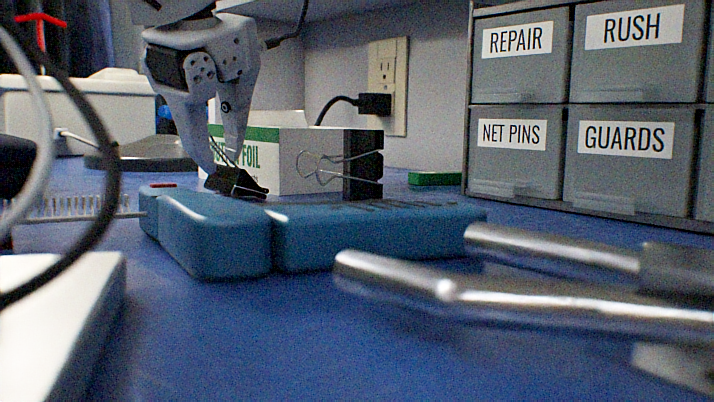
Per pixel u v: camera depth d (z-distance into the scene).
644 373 0.146
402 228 0.245
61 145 0.757
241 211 0.223
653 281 0.167
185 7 0.362
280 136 0.443
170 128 0.959
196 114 0.389
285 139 0.446
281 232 0.222
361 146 0.407
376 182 0.418
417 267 0.163
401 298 0.161
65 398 0.109
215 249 0.211
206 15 0.374
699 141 0.332
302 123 0.473
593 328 0.145
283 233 0.221
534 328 0.149
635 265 0.179
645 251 0.157
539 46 0.399
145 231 0.290
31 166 0.424
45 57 0.157
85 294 0.153
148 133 0.832
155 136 0.656
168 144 0.643
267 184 0.460
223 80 0.387
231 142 0.431
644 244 0.168
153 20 0.369
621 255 0.185
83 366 0.126
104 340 0.153
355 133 0.402
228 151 0.434
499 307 0.148
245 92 0.417
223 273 0.212
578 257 0.196
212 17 0.376
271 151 0.452
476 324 0.151
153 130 0.836
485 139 0.439
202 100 0.376
